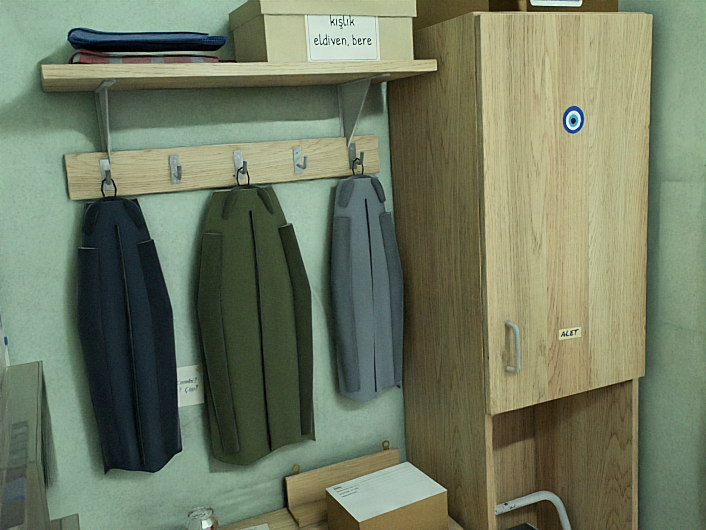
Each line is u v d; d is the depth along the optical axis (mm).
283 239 1477
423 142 1477
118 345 1364
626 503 1632
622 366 1511
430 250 1512
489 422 1407
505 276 1345
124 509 1495
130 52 1366
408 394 1710
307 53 1277
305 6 1258
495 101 1277
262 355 1487
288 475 1647
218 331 1438
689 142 1389
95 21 1333
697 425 1465
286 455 1637
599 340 1472
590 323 1455
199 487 1558
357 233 1549
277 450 1625
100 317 1343
